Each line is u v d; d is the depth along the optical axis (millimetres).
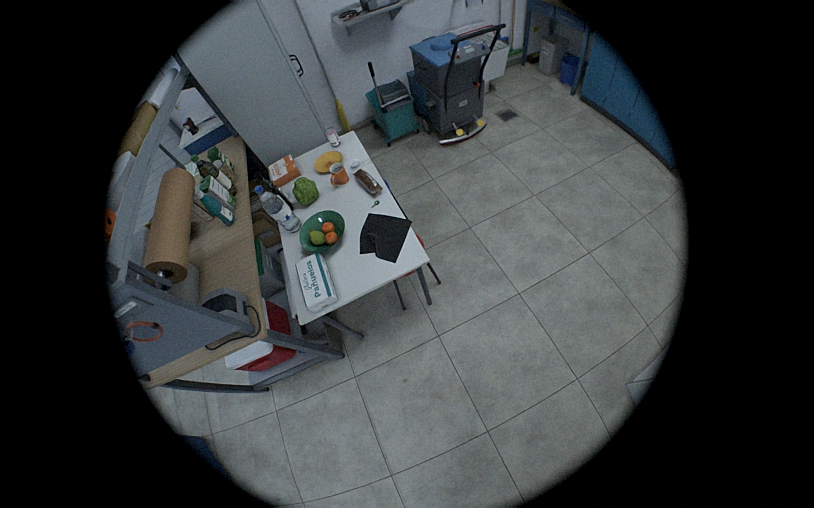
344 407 1508
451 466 1246
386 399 1488
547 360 1408
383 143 2643
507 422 1299
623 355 1311
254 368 1370
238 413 1595
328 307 1062
